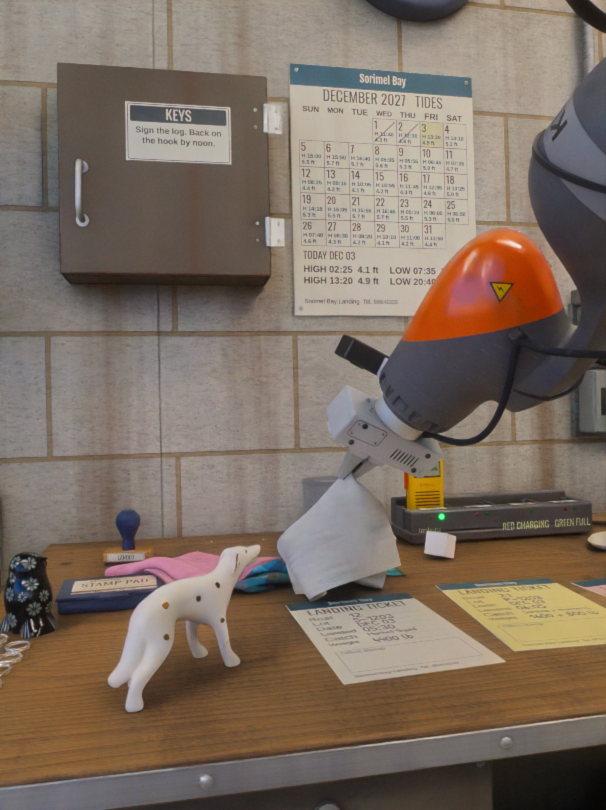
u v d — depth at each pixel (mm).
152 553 878
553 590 703
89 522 1027
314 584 673
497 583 735
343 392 682
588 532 1009
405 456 688
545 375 569
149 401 1045
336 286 1099
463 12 1151
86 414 1027
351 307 1104
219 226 982
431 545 855
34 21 1017
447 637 570
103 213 950
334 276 1099
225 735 410
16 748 398
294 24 1094
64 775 373
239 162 988
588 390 1141
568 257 478
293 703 452
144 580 718
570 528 984
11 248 1008
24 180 1012
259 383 1078
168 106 968
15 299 1009
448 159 1139
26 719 435
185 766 385
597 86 424
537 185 470
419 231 1128
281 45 1089
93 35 1033
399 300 1120
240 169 988
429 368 605
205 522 1060
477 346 571
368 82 1113
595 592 694
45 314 1017
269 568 750
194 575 703
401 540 983
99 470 1030
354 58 1113
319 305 1094
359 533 708
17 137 1011
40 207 1017
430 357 602
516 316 556
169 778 382
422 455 690
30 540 1010
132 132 958
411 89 1127
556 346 569
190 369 1058
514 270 555
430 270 1131
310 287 1091
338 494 722
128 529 859
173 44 1056
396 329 1123
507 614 628
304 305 1089
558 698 450
